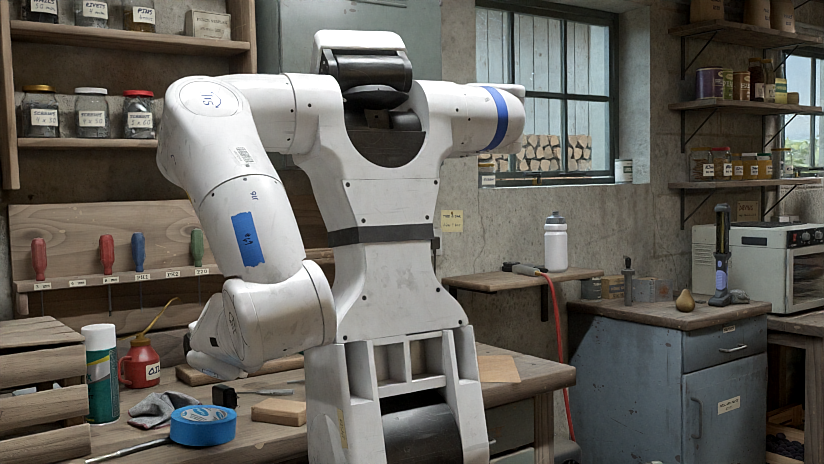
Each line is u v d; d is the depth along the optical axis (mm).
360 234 922
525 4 2735
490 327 2506
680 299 2421
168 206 1837
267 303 686
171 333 1853
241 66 1862
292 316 692
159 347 1838
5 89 1511
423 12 1999
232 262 708
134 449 1257
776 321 2678
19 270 1652
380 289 931
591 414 2652
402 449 904
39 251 1627
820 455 2608
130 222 1786
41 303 1645
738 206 3329
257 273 700
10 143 1519
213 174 740
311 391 971
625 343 2508
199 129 779
